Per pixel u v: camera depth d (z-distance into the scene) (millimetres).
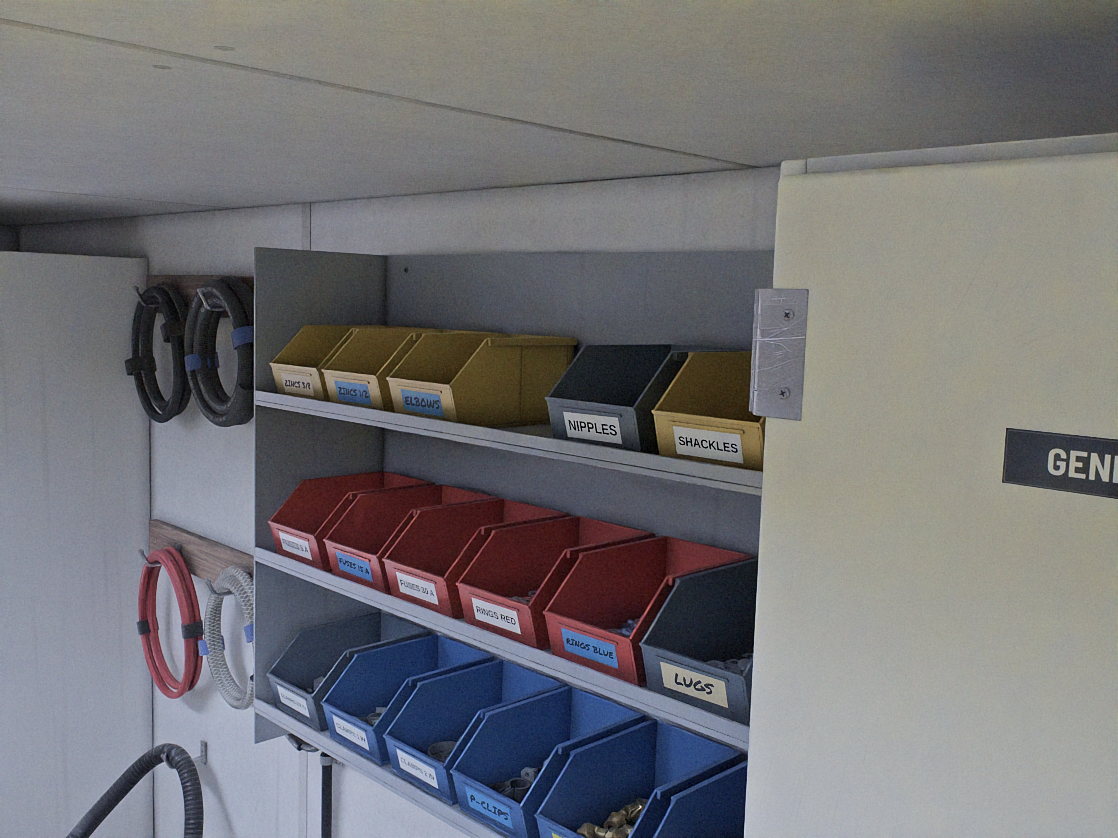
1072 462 401
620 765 1091
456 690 1251
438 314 1373
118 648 2016
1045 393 407
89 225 2174
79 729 1978
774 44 546
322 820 1612
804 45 546
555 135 868
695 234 1081
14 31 571
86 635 1970
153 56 622
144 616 1977
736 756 1046
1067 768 409
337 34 555
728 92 671
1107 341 390
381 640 1482
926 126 770
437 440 1389
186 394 1829
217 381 1738
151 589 1959
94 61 641
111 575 1993
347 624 1440
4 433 1835
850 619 472
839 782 480
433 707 1228
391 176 1204
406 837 1496
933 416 440
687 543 1086
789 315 484
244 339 1608
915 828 455
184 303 1820
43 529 1897
